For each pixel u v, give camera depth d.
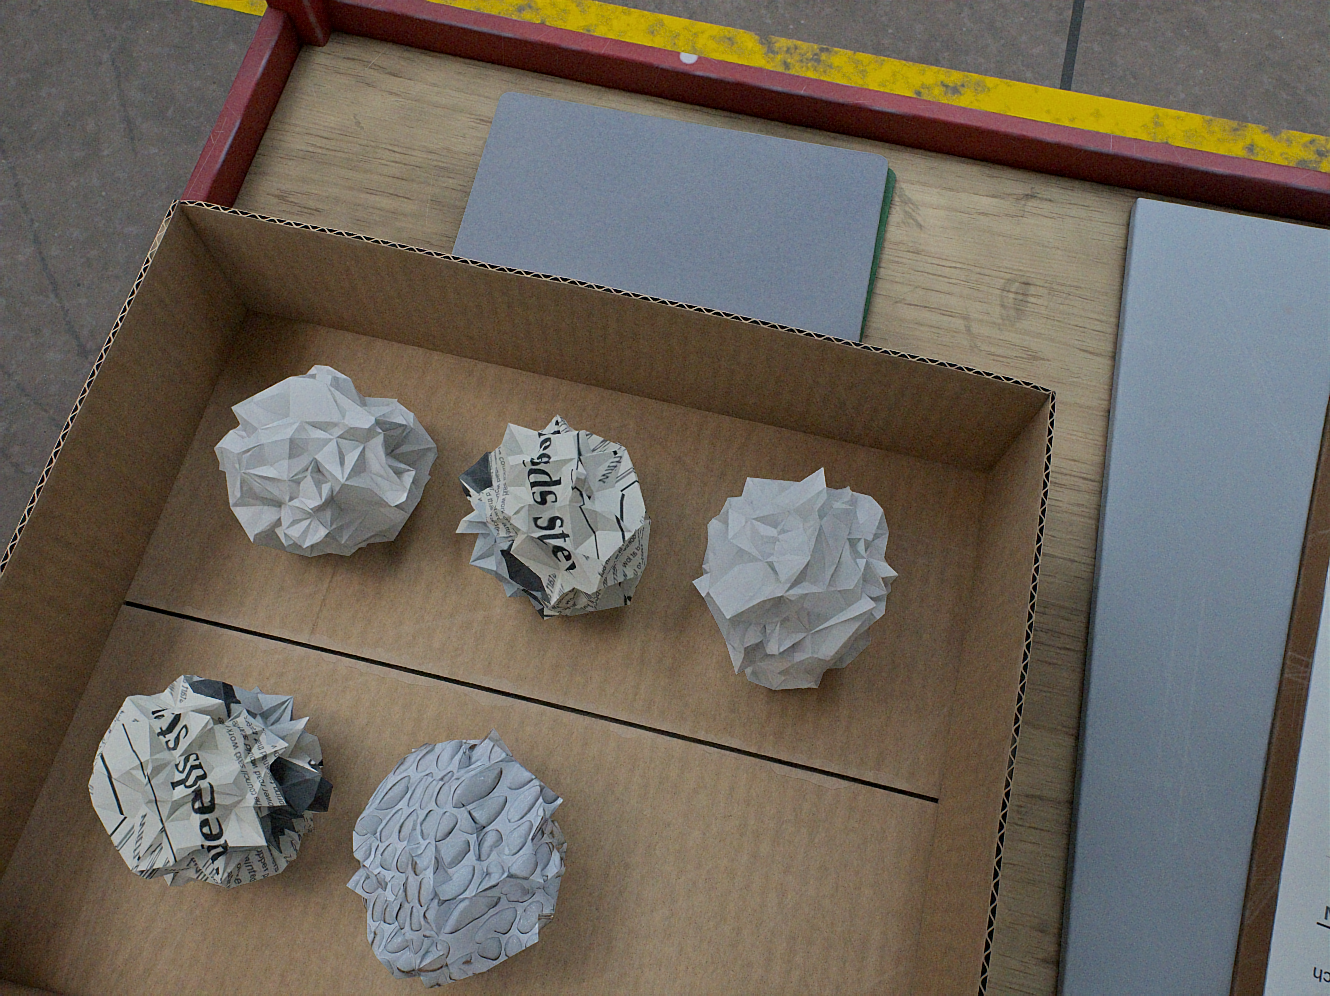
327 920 0.444
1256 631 0.480
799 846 0.454
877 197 0.556
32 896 0.448
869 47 0.847
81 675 0.470
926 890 0.448
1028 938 0.447
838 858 0.452
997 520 0.473
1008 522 0.454
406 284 0.477
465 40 0.584
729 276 0.541
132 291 0.445
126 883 0.449
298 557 0.495
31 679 0.437
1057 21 0.855
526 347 0.504
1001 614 0.433
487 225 0.551
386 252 0.457
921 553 0.496
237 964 0.439
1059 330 0.540
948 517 0.502
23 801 0.451
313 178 0.569
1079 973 0.435
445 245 0.556
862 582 0.440
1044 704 0.479
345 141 0.577
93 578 0.462
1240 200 0.559
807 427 0.510
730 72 0.565
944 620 0.486
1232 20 0.854
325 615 0.486
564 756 0.466
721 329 0.450
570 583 0.445
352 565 0.494
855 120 0.569
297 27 0.587
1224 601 0.485
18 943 0.442
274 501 0.450
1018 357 0.535
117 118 0.823
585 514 0.437
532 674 0.477
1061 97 0.830
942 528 0.500
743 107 0.580
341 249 0.463
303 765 0.424
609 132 0.570
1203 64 0.840
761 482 0.465
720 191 0.558
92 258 0.783
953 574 0.493
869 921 0.444
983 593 0.467
